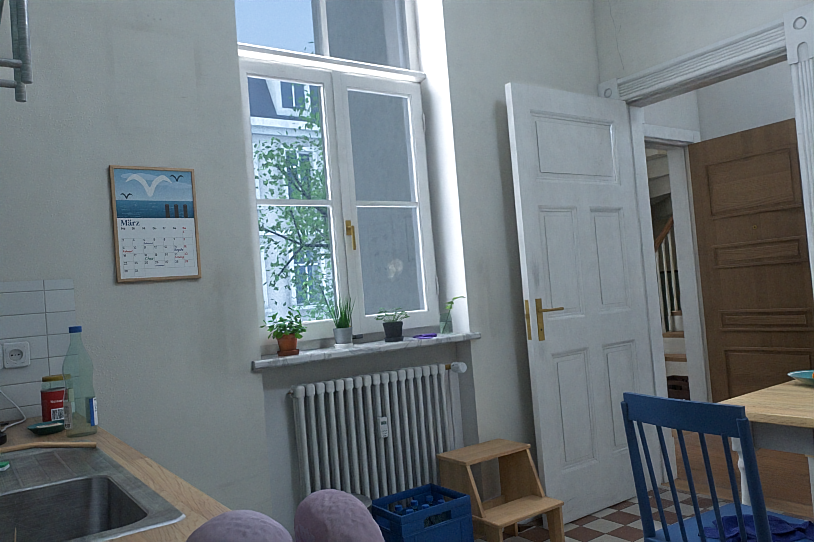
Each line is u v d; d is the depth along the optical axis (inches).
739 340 193.38
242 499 99.85
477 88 133.81
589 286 137.79
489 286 131.75
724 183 194.60
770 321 185.62
